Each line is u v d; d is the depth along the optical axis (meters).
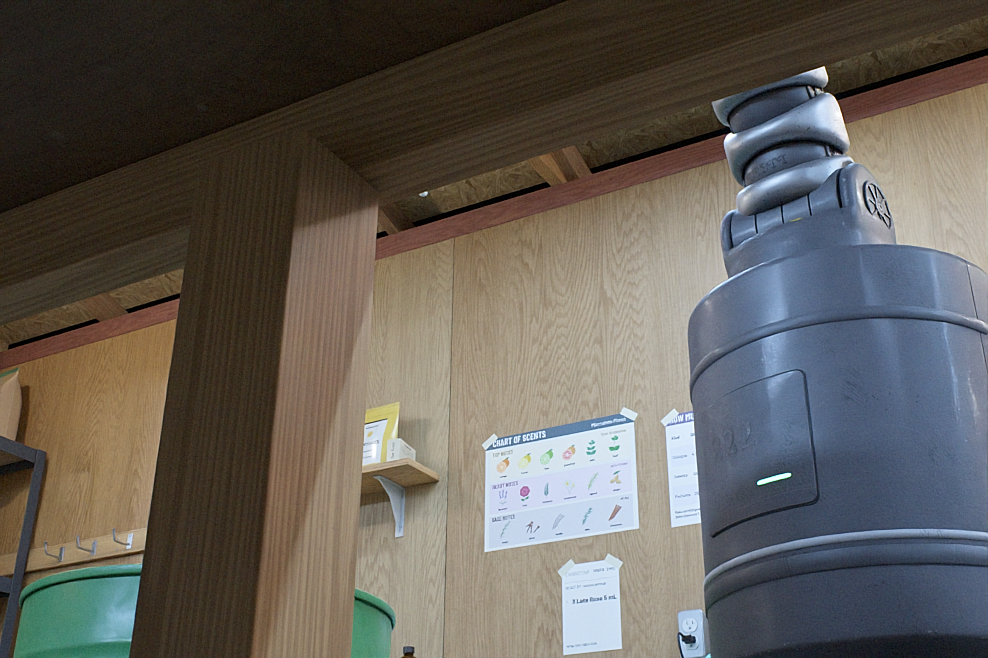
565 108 0.588
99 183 0.750
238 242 0.588
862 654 0.925
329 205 0.605
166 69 0.662
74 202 0.755
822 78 1.177
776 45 0.545
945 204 2.745
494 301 3.293
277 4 0.614
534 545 2.925
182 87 0.676
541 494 2.971
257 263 0.574
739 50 0.548
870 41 0.542
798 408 0.981
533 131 0.605
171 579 0.520
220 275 0.584
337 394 0.576
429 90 0.633
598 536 2.848
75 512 3.801
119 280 0.747
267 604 0.498
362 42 0.641
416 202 3.643
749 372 1.028
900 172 2.834
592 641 2.748
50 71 0.664
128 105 0.691
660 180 3.175
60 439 3.981
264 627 0.494
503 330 3.237
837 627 0.897
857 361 0.980
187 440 0.550
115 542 3.626
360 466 0.580
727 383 1.048
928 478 0.931
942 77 2.879
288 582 0.513
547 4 0.614
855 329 0.992
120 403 3.903
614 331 3.057
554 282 3.216
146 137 0.719
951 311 1.009
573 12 0.603
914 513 0.918
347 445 0.574
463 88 0.620
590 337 3.087
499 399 3.152
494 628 2.888
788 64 0.557
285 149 0.598
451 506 3.092
